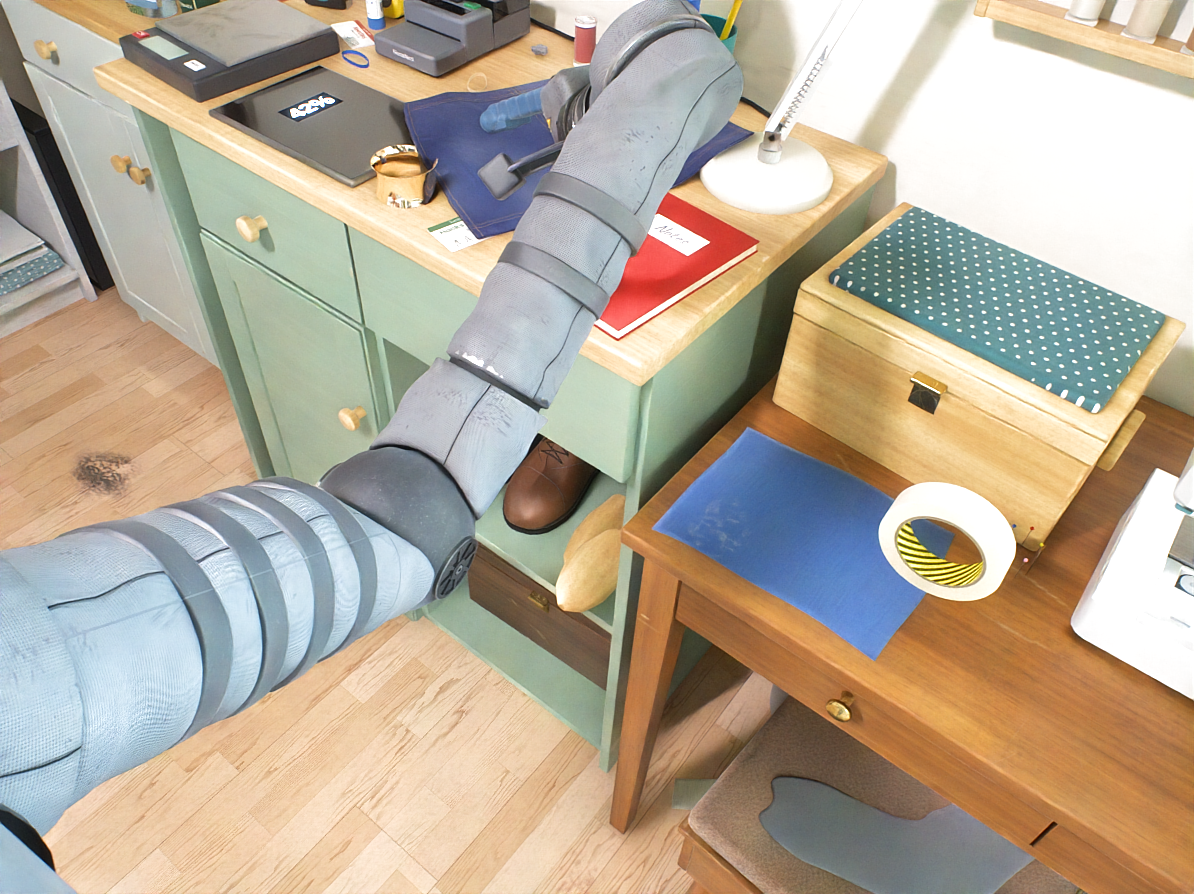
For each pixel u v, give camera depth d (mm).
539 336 554
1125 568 788
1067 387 797
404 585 481
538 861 1384
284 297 1188
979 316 859
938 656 806
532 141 1065
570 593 1173
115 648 308
